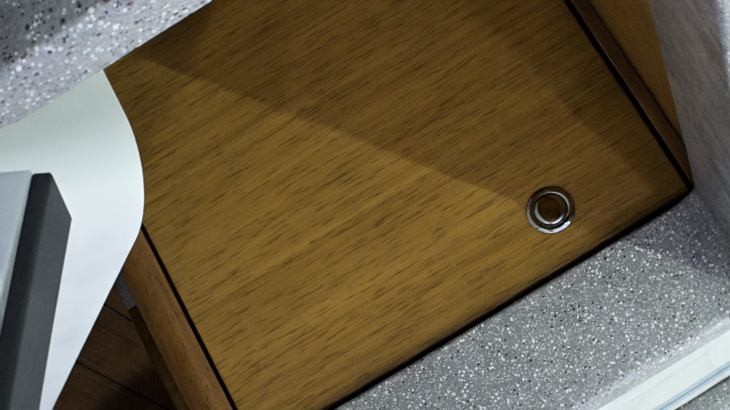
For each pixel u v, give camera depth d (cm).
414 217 135.3
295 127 139.8
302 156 138.9
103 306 257.1
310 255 136.4
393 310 133.6
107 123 81.5
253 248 137.7
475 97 136.9
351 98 139.4
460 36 138.7
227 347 135.9
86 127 80.8
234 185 139.6
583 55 135.8
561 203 132.4
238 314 136.4
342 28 141.3
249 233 138.2
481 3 139.1
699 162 115.8
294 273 136.3
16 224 14.6
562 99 135.2
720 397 156.6
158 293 138.8
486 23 138.5
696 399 157.1
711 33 81.6
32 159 78.7
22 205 14.8
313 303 135.2
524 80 136.3
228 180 139.9
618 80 134.7
